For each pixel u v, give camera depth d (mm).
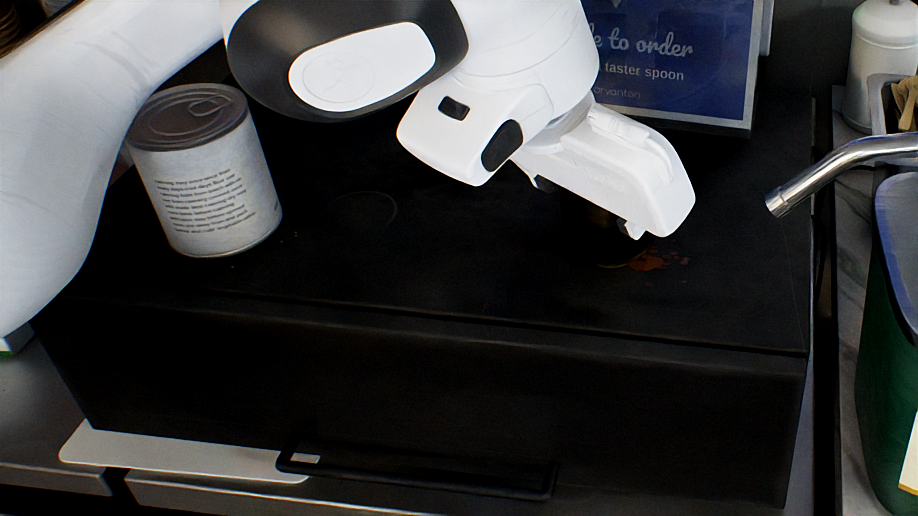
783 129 864
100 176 493
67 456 746
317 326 642
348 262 687
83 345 684
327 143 812
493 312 652
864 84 1114
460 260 695
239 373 685
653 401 654
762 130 861
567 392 658
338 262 687
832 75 1250
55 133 468
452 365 653
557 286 676
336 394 689
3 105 452
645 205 552
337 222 725
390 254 697
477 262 694
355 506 725
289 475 741
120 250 687
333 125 836
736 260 709
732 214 756
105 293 654
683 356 630
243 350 667
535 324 647
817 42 1221
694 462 694
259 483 737
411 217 734
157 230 707
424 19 426
